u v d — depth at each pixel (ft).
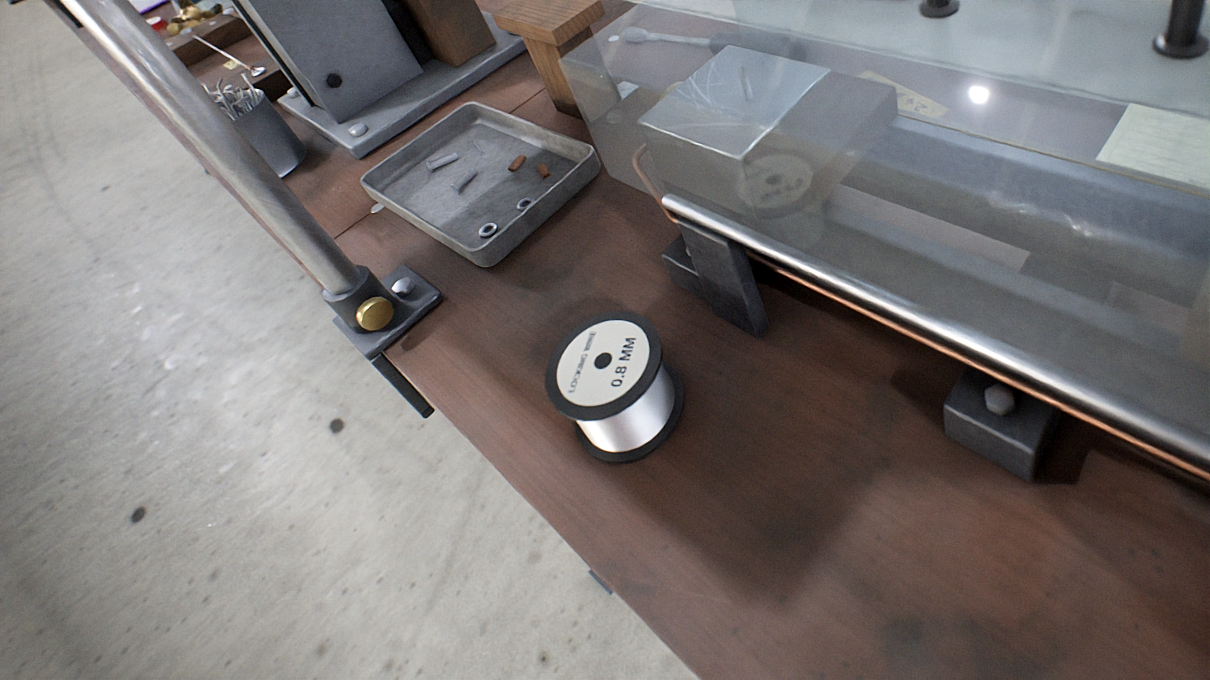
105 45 1.123
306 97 2.495
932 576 0.975
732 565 1.044
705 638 0.977
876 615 0.953
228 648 3.488
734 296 1.293
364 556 3.710
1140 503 0.989
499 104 2.330
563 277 1.611
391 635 3.364
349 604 3.527
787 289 1.436
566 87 2.053
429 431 4.249
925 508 1.047
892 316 1.194
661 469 1.189
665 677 2.981
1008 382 1.028
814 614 0.971
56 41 12.991
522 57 2.573
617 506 1.155
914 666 0.900
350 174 2.187
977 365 1.057
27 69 12.002
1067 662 0.869
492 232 1.764
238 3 2.265
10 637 3.795
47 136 9.386
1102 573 0.934
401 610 3.446
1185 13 0.810
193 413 4.801
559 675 3.074
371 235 1.907
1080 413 0.965
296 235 1.406
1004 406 1.023
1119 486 1.012
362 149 2.234
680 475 1.173
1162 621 0.880
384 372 1.567
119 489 4.426
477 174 2.004
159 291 6.017
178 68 1.194
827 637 0.946
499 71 2.524
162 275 6.198
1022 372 0.860
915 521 1.036
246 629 3.543
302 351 5.043
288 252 1.932
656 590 1.040
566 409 1.143
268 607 3.608
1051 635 0.894
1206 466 0.910
